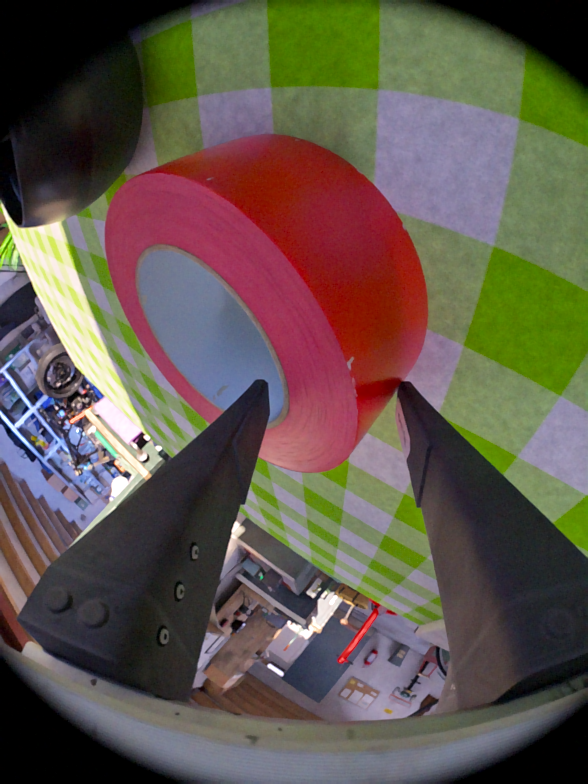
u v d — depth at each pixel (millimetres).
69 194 112
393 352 104
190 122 116
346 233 86
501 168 72
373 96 76
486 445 144
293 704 5495
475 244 93
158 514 57
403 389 121
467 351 120
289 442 137
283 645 5104
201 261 94
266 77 86
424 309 116
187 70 95
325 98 84
